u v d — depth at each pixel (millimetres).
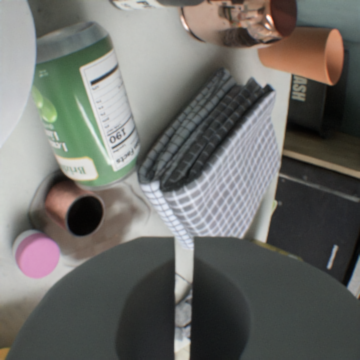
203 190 317
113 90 225
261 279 71
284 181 1128
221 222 365
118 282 70
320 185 998
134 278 72
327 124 1404
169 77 349
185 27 340
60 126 222
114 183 259
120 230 358
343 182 978
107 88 220
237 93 366
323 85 1164
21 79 147
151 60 325
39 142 265
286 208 1140
